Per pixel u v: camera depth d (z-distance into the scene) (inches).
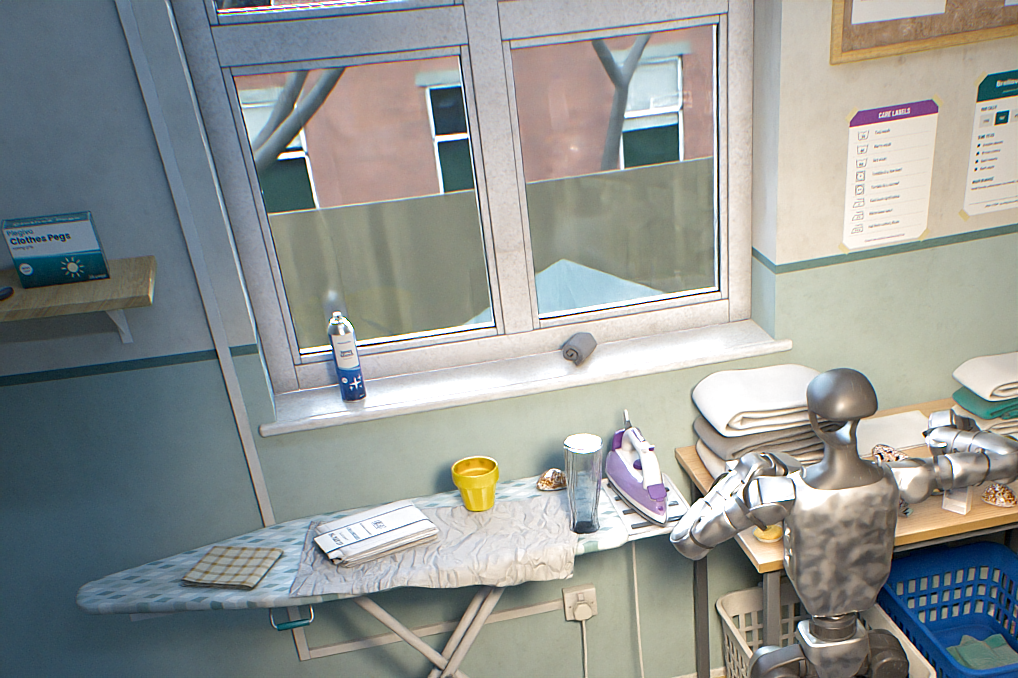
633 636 131.91
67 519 108.86
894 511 90.10
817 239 113.14
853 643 96.66
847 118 107.91
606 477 120.52
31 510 107.66
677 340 119.08
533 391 112.57
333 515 108.64
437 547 102.56
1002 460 90.63
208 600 97.99
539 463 117.76
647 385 116.37
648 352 117.02
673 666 135.60
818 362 119.94
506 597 124.96
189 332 102.99
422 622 123.92
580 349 114.24
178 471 109.03
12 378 101.56
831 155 109.35
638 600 129.53
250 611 118.20
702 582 126.57
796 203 110.79
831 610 94.17
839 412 84.72
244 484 111.20
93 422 104.96
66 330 100.60
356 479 113.72
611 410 116.77
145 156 95.49
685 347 117.44
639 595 129.21
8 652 114.16
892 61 106.53
